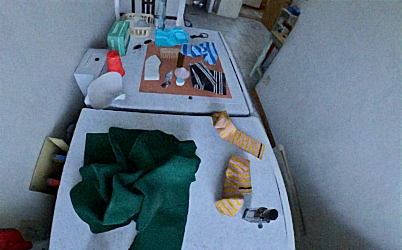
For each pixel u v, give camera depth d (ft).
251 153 1.612
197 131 1.750
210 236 1.070
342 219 1.913
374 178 1.539
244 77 7.493
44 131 1.508
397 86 1.338
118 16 3.178
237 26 11.549
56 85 1.746
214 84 2.218
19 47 1.047
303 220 2.979
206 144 1.659
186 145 1.511
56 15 1.522
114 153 1.446
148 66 2.345
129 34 2.653
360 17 2.004
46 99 1.550
